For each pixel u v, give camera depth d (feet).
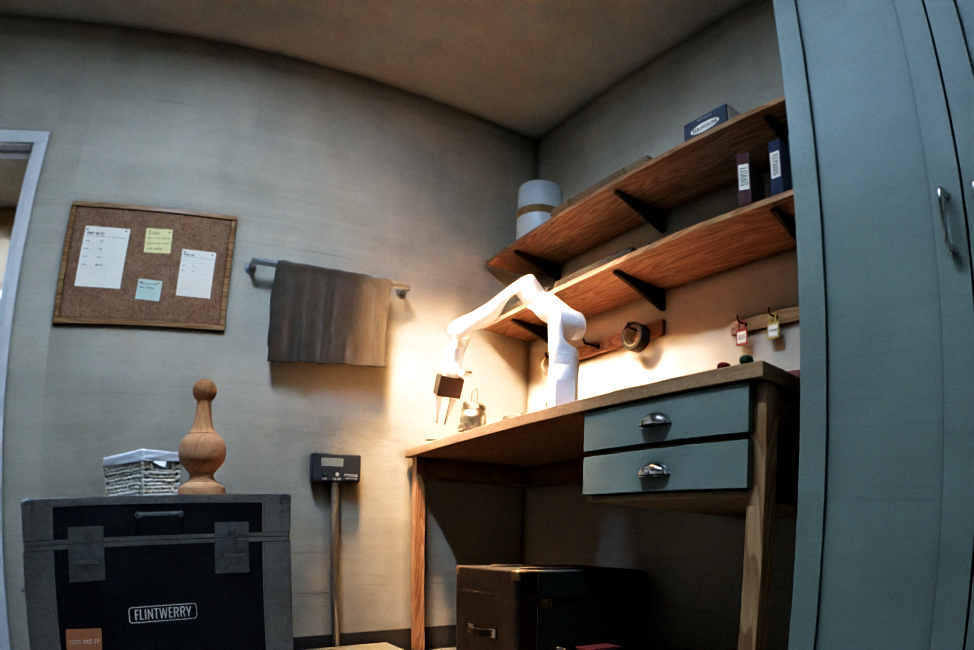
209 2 4.103
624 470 4.562
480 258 7.941
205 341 5.964
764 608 3.834
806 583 3.654
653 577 7.184
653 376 6.818
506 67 6.177
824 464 3.448
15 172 6.064
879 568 3.264
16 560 5.083
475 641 6.621
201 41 4.700
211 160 5.366
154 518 4.539
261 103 5.479
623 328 7.112
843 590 3.473
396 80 6.307
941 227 2.550
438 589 8.547
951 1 1.973
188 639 4.904
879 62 2.507
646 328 6.595
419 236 7.301
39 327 4.714
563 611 6.311
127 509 4.372
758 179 4.703
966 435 2.711
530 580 5.976
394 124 6.628
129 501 4.366
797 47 2.882
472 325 6.648
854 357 3.190
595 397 4.690
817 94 2.915
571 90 6.698
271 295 6.077
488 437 6.239
